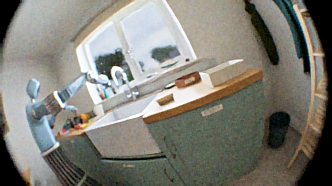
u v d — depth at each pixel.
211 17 0.802
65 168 0.361
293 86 0.419
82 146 0.647
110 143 0.577
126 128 0.515
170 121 0.424
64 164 0.384
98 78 0.649
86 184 0.413
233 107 0.364
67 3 0.553
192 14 0.832
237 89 0.337
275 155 0.390
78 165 0.862
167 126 0.432
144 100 0.922
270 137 0.526
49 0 0.296
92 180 0.501
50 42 0.875
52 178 0.461
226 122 0.386
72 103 1.401
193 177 0.495
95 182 0.509
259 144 0.367
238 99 0.353
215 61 0.870
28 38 0.392
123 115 1.001
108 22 1.153
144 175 0.563
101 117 0.913
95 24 0.999
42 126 0.342
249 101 0.347
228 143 0.404
